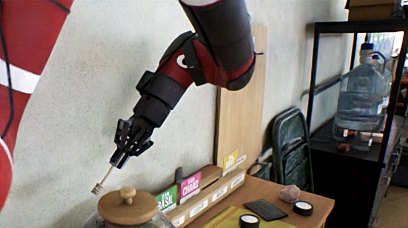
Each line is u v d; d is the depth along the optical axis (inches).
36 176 26.81
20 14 17.36
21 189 26.10
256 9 46.81
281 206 31.64
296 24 59.24
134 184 34.83
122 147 27.86
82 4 26.77
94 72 28.79
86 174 30.23
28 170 26.23
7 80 17.97
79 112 28.49
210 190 33.10
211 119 42.77
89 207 31.21
